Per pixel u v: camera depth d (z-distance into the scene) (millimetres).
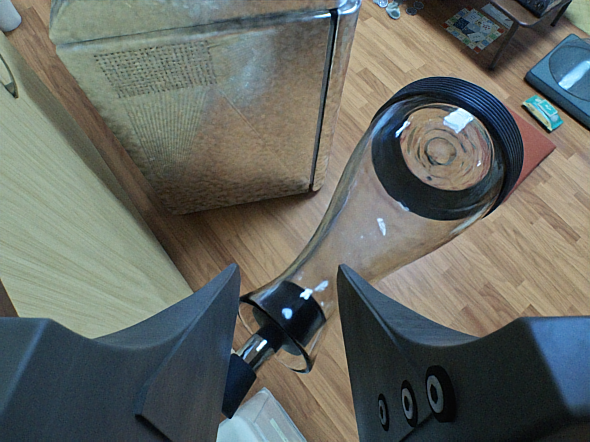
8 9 1810
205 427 102
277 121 1071
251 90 932
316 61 886
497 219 1588
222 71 854
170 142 1056
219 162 1206
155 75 823
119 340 70
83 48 723
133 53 757
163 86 857
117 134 976
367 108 1775
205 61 817
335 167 1650
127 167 1613
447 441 57
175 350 74
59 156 658
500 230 1569
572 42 1905
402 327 84
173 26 736
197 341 90
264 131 1102
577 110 1758
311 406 1297
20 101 648
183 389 80
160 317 90
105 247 530
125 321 389
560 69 1830
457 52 1932
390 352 81
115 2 664
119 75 801
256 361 142
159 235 1506
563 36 2013
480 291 1470
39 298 247
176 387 75
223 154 1169
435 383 57
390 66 1877
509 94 1843
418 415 66
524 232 1570
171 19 721
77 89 1757
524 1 1590
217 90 907
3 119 460
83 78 786
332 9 802
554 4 1573
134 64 783
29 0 1967
